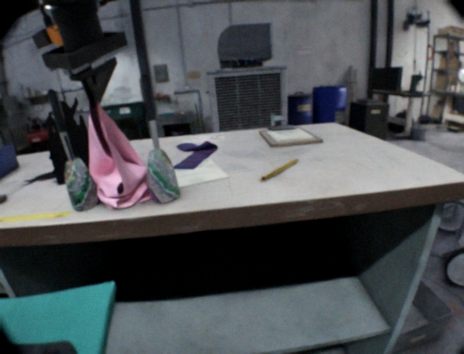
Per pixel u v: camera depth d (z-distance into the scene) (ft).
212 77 10.496
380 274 2.106
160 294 2.538
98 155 1.360
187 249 3.237
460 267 3.786
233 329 2.108
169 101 16.217
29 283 1.618
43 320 0.652
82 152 1.792
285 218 1.248
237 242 3.299
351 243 2.641
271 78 10.834
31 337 0.589
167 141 2.789
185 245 3.322
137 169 1.427
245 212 1.216
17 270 1.521
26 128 15.911
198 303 2.404
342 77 16.462
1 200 1.448
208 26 14.642
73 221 1.171
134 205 1.293
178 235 3.432
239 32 10.438
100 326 0.642
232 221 1.230
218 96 10.956
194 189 1.434
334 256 2.891
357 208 1.261
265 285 2.565
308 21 14.925
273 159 1.860
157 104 16.224
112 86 15.506
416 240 1.624
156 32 14.509
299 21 14.895
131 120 16.474
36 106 15.403
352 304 2.232
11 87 14.687
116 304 2.424
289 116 12.581
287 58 15.748
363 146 2.020
